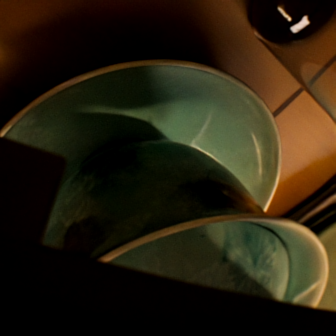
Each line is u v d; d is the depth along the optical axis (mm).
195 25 202
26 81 192
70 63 194
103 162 175
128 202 155
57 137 197
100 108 196
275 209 266
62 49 191
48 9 182
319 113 243
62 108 188
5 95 193
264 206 228
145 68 185
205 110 209
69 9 185
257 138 217
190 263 143
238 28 208
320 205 264
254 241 153
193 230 147
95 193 163
